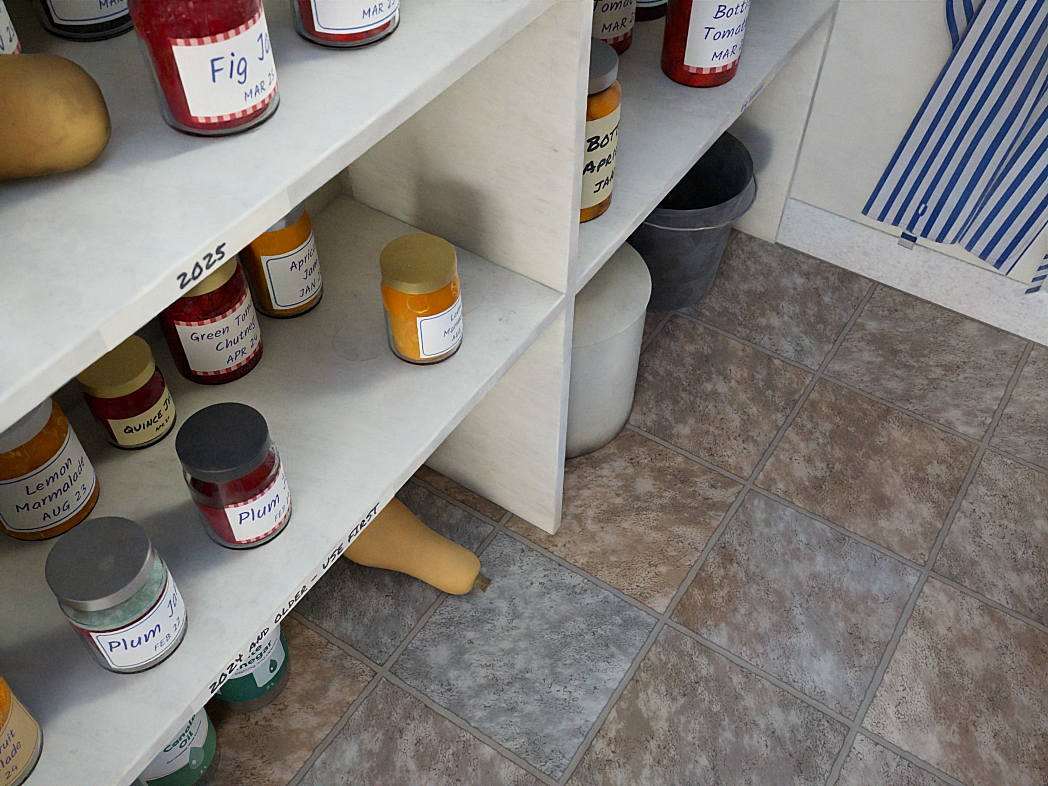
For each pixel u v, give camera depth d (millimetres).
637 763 1180
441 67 683
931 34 1433
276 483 810
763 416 1528
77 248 557
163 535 850
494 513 1408
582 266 1075
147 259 552
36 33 703
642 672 1255
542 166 951
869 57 1503
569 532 1389
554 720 1213
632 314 1321
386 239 1101
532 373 1171
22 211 577
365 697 1231
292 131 631
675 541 1381
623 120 1253
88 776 718
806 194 1714
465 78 934
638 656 1269
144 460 901
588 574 1345
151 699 755
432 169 1041
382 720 1212
